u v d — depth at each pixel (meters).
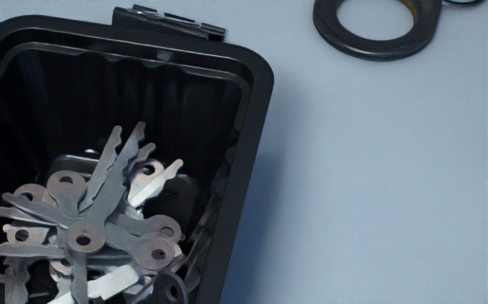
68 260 0.318
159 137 0.352
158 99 0.343
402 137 0.376
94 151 0.359
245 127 0.310
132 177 0.339
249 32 0.412
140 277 0.313
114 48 0.337
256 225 0.345
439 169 0.365
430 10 0.418
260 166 0.363
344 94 0.390
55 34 0.337
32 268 0.329
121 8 0.393
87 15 0.416
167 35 0.337
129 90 0.345
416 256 0.339
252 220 0.347
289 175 0.361
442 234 0.345
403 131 0.378
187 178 0.357
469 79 0.398
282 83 0.393
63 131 0.356
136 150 0.336
